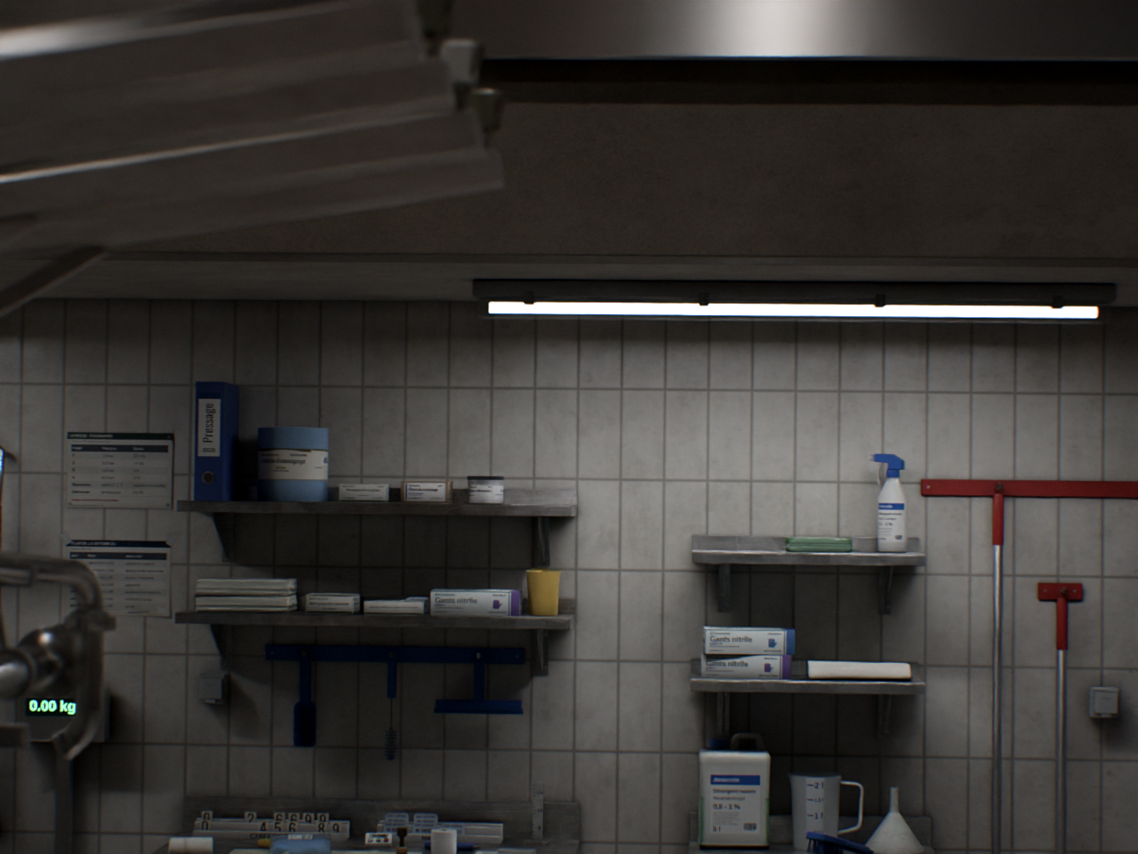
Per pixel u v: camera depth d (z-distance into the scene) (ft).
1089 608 22.520
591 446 22.793
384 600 22.308
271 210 10.893
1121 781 22.465
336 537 22.893
